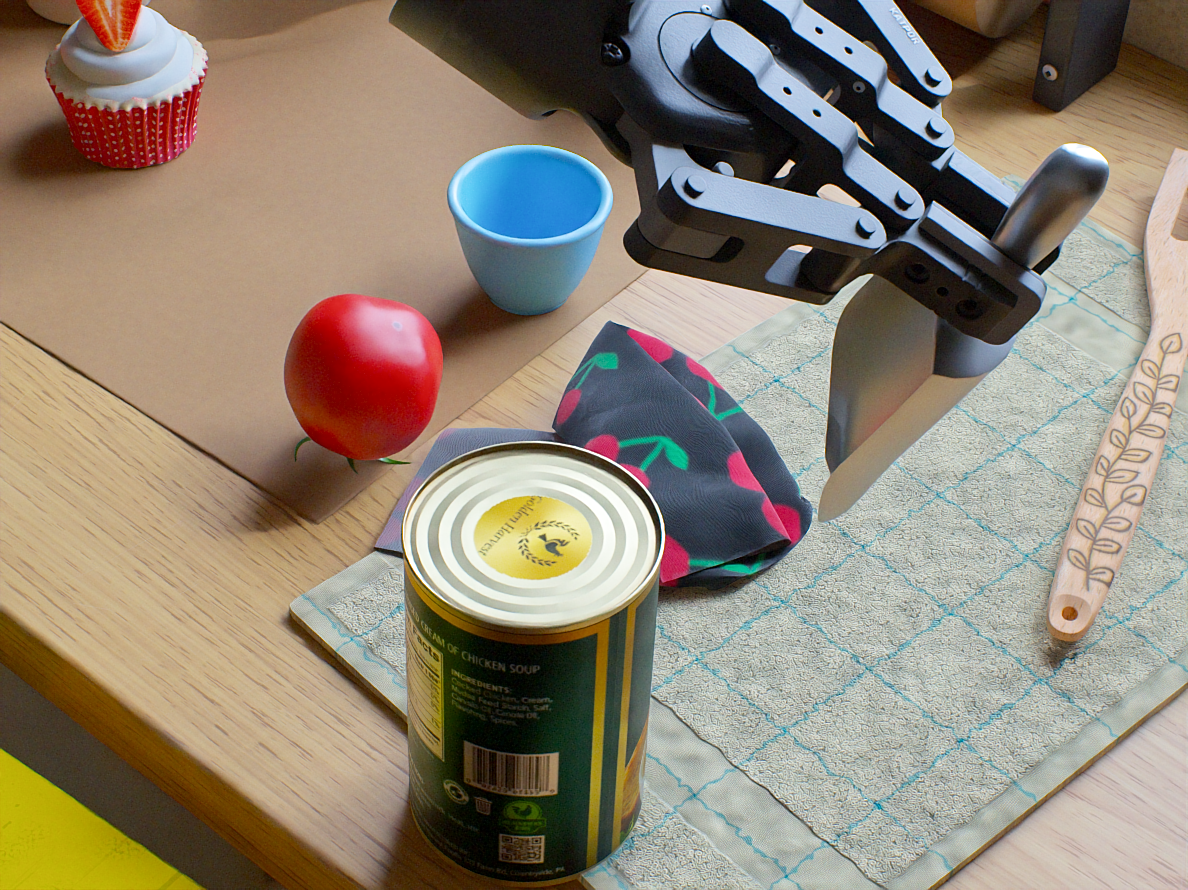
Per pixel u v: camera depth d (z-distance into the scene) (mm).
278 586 898
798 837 816
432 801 792
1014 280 609
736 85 594
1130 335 1011
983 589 902
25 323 999
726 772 835
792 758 840
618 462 906
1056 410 976
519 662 725
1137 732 860
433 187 1075
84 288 1017
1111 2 1115
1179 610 898
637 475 902
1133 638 887
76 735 963
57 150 1085
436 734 766
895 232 603
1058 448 959
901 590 901
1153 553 919
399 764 839
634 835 814
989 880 811
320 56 1144
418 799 803
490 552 739
